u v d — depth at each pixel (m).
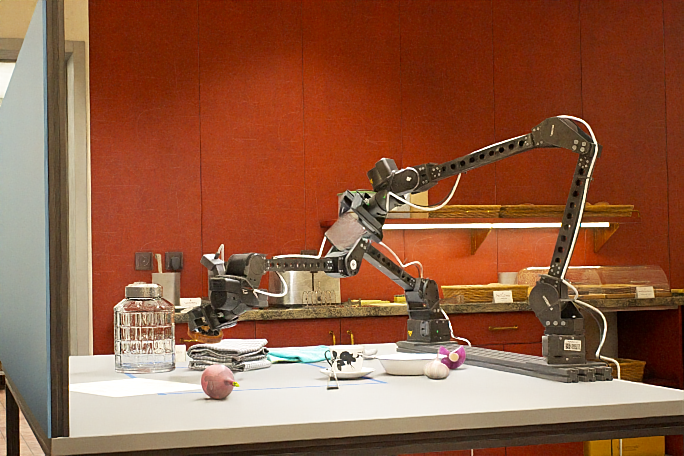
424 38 6.206
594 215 6.192
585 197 2.878
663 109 6.657
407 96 6.165
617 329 6.504
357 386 2.780
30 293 2.404
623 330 6.449
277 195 5.926
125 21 5.710
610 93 6.551
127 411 2.388
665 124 6.660
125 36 5.708
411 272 6.143
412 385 2.780
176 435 2.103
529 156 6.381
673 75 6.685
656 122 6.640
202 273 5.794
